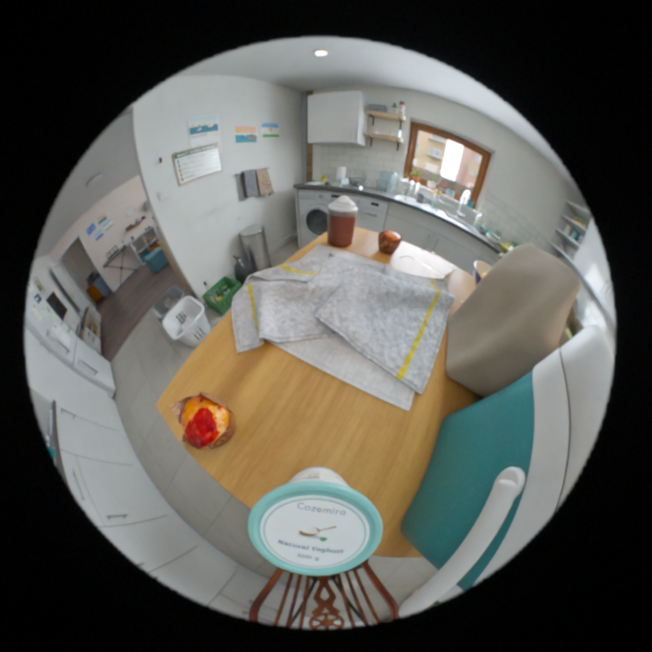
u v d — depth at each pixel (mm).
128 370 1034
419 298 311
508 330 123
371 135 852
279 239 2095
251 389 222
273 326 270
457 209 1124
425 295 313
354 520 62
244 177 1028
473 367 177
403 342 265
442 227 1061
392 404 212
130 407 824
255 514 62
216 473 147
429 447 171
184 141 368
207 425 136
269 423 197
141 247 2347
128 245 1938
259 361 248
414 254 460
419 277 375
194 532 343
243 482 146
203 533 373
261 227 1422
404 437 184
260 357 252
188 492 568
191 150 478
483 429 98
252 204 1388
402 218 1221
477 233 931
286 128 934
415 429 189
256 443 180
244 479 149
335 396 221
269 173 1282
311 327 279
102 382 657
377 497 138
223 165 818
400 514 116
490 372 153
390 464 164
